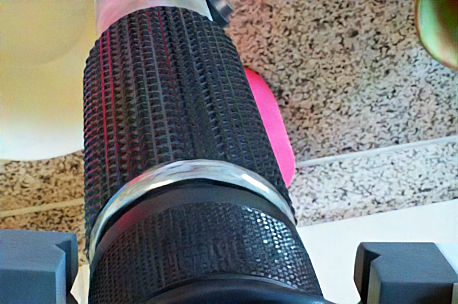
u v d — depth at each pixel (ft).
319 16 1.992
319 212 2.200
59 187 2.216
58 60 1.931
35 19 1.850
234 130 0.414
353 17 2.010
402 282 0.328
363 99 2.191
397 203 2.227
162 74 0.451
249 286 0.283
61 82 1.927
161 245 0.334
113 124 0.432
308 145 2.268
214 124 0.411
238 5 1.933
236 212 0.350
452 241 2.161
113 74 0.473
